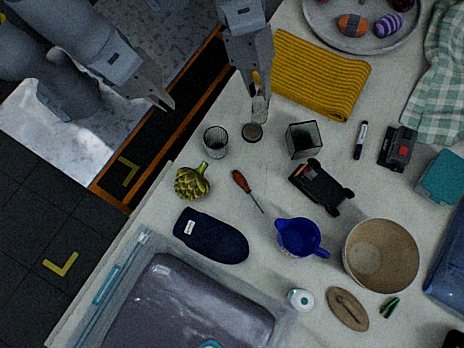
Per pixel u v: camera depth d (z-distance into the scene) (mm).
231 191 994
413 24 1116
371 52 1078
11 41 831
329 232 969
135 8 1319
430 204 996
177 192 930
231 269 938
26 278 1627
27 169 1766
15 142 1803
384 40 1098
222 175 1006
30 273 1634
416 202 997
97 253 1664
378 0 1138
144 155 1798
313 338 897
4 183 1744
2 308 1594
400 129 1000
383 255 943
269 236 963
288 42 1091
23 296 1606
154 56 1266
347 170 1018
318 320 908
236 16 601
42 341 1558
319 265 945
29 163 1774
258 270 938
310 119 1058
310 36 1136
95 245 1673
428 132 1037
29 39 850
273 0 1830
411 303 924
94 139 1177
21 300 1602
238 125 1048
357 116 1064
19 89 1220
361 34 1071
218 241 934
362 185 1007
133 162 1787
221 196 990
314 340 895
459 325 912
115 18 1305
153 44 1279
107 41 567
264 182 1003
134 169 1776
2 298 1602
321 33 1085
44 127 1185
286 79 1058
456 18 1101
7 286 1617
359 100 1079
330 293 912
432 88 1065
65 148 1166
